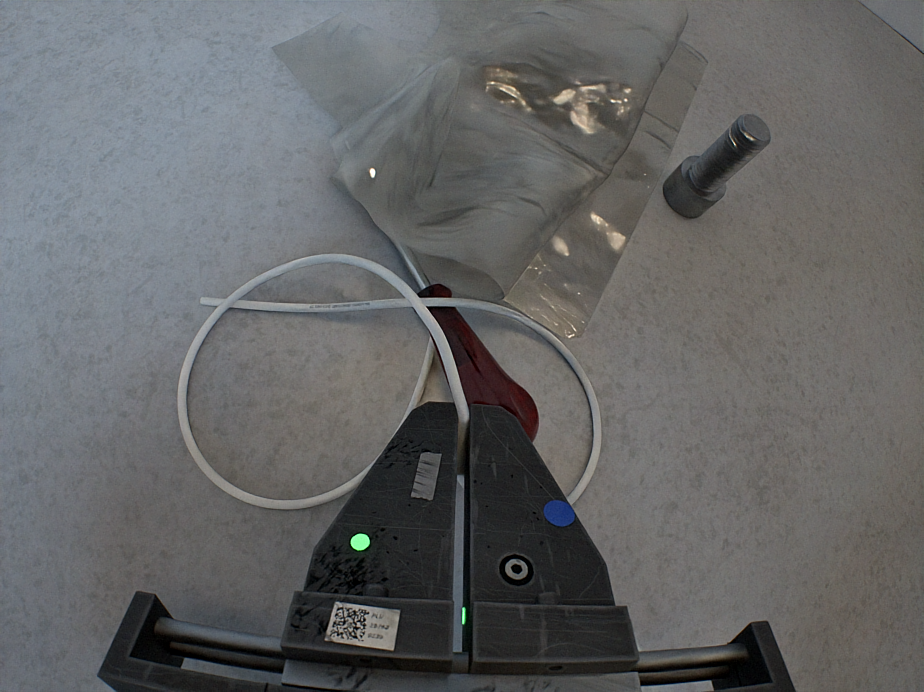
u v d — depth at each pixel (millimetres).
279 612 173
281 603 174
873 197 316
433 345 212
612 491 212
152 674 79
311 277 214
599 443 213
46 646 148
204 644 92
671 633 198
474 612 94
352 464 195
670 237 259
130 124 217
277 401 196
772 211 284
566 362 226
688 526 214
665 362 236
